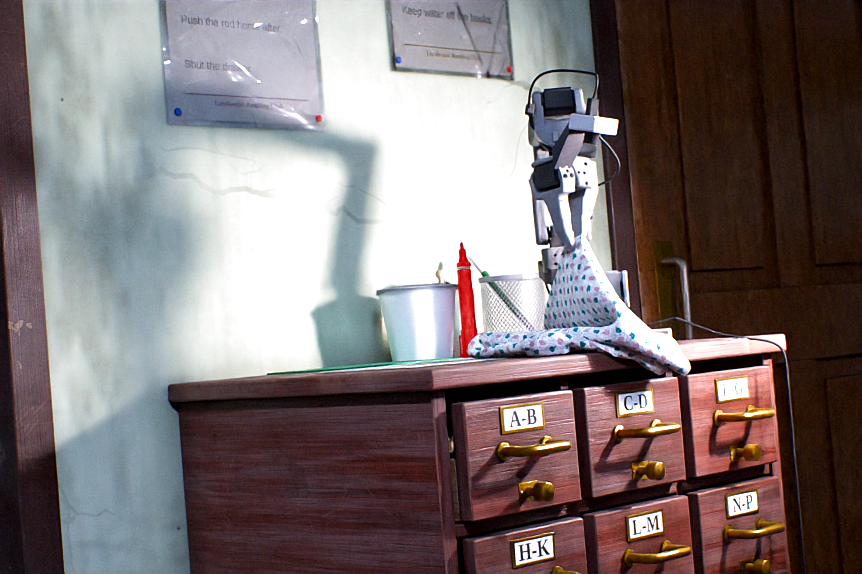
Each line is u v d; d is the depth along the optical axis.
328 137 1.919
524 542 1.496
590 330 1.602
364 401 1.515
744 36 2.548
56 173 1.657
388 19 2.004
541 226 1.811
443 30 2.066
